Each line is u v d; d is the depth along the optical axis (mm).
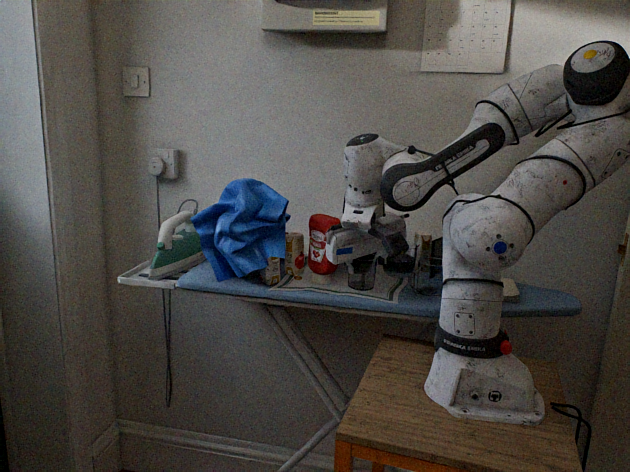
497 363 967
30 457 1698
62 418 1631
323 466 1740
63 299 1541
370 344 1627
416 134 1453
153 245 1707
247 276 1344
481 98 1397
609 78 871
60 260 1513
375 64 1433
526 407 962
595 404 1392
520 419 948
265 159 1561
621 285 1289
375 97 1453
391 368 1132
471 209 907
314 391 1707
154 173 1582
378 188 1147
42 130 1414
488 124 1007
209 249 1318
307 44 1459
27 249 1512
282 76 1494
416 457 870
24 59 1376
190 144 1599
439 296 1253
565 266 1451
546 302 1240
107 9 1556
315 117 1501
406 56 1412
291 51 1472
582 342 1489
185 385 1807
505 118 1015
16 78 1393
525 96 1007
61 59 1432
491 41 1354
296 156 1539
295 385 1716
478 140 1005
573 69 907
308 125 1510
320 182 1542
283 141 1537
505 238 839
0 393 1645
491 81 1382
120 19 1555
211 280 1304
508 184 903
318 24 1356
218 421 1813
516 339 1527
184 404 1826
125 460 1911
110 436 1844
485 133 1003
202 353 1763
